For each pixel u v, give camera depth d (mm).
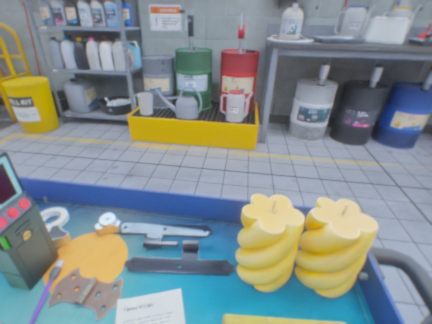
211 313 277
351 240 246
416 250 1409
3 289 298
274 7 2437
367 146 2528
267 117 2413
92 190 414
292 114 2614
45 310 278
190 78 2423
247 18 2518
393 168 2168
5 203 260
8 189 263
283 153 2376
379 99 2293
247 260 285
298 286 307
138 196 406
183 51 2424
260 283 290
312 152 2400
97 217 404
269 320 217
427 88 2200
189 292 298
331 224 260
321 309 283
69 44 2498
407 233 1521
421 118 2309
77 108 2863
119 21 2274
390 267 1311
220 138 2401
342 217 270
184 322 268
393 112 2400
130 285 304
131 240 365
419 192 1877
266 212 275
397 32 1966
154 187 1881
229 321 213
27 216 279
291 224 260
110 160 2215
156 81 2509
